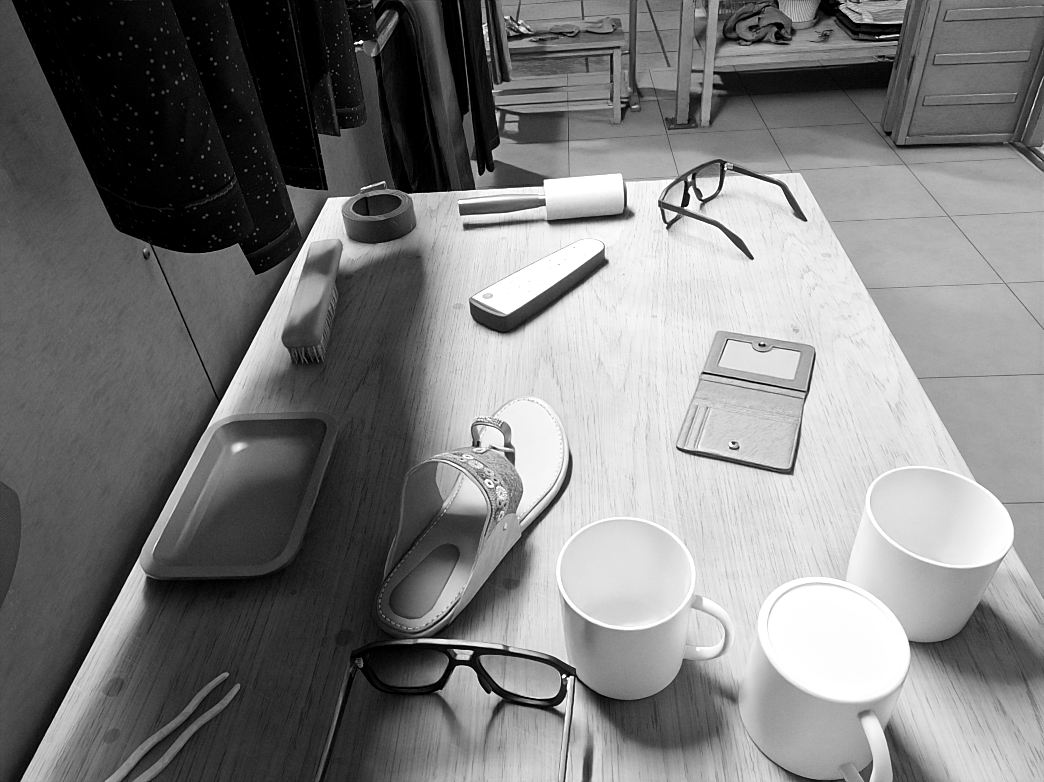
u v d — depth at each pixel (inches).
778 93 132.44
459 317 33.64
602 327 32.26
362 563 23.55
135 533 25.03
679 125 124.00
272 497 25.90
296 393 30.33
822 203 100.44
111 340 24.10
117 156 17.93
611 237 38.17
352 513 25.17
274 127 25.42
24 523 20.11
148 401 26.03
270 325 34.27
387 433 28.09
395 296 35.38
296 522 23.89
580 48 118.76
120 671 21.26
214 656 21.41
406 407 29.16
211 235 19.50
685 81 119.94
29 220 20.66
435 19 50.91
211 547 24.39
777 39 120.03
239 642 21.70
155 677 21.03
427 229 40.29
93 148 18.77
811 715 16.24
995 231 91.78
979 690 19.05
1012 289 82.30
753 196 40.44
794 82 136.03
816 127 119.86
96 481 23.13
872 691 15.78
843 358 29.48
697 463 25.76
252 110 21.67
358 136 52.40
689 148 117.25
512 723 19.28
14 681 19.58
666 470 25.62
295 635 21.74
